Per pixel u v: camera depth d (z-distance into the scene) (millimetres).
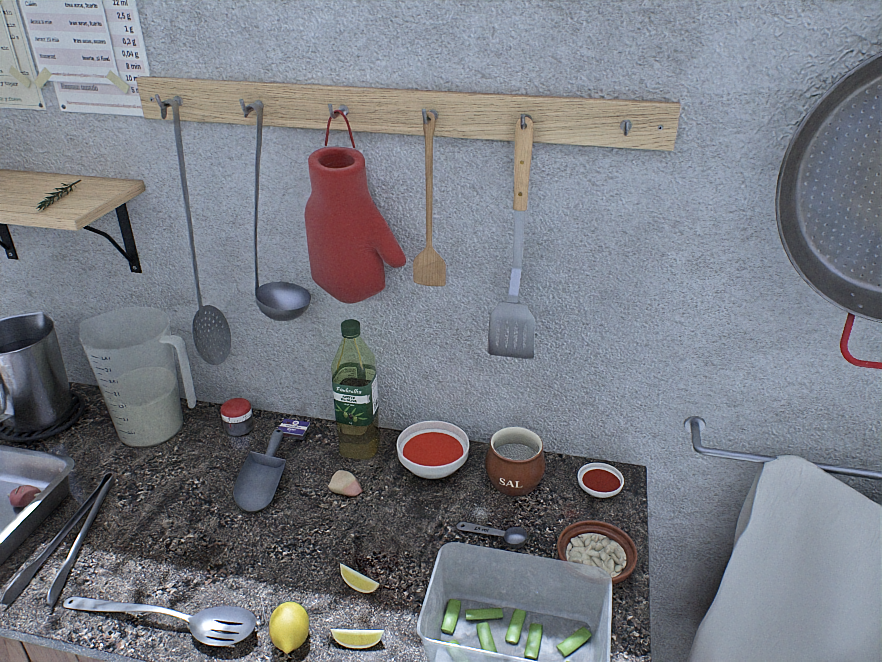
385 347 1413
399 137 1190
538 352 1338
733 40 1007
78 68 1255
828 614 1339
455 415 1458
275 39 1155
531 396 1392
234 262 1393
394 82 1146
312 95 1169
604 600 1139
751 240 1142
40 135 1349
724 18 996
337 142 1220
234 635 1080
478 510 1309
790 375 1244
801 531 1300
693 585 1543
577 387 1357
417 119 1149
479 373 1393
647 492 1445
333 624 1103
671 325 1248
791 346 1217
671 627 1623
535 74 1091
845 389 1234
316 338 1441
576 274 1241
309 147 1236
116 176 1356
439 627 1098
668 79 1052
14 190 1298
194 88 1211
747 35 1000
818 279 1057
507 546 1235
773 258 1149
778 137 1057
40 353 1417
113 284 1492
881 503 1332
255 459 1396
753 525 1291
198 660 1052
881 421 1249
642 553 1221
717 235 1151
